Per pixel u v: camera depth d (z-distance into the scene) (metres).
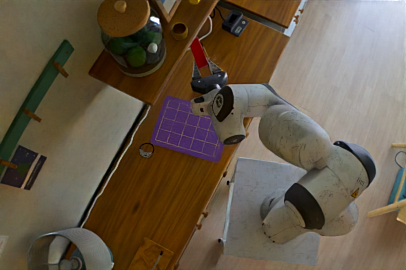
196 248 2.017
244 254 1.255
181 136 1.361
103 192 1.314
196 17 0.909
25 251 0.948
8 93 0.613
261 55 1.447
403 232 1.993
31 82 0.672
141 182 1.321
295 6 1.513
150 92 0.855
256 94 0.912
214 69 1.120
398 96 2.236
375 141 2.157
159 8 0.840
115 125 1.232
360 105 2.223
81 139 1.026
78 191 1.173
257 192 1.314
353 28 2.381
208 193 1.305
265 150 2.159
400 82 2.264
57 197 1.032
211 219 2.059
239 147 2.167
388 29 2.383
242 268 1.980
